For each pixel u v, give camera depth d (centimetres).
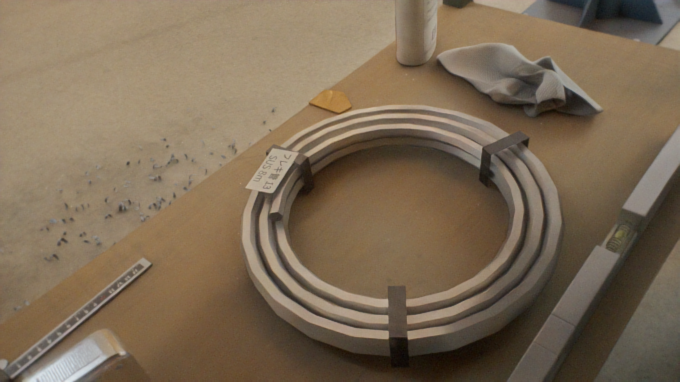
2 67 140.4
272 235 59.4
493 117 73.8
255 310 55.8
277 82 124.4
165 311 56.9
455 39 88.7
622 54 80.7
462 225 61.0
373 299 51.4
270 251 56.8
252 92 122.6
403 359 48.9
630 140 67.9
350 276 57.5
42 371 44.9
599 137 68.8
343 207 64.8
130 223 97.0
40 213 101.2
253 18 147.2
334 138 67.4
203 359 52.5
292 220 64.1
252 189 64.3
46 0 166.5
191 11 153.5
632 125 69.7
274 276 54.9
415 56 83.1
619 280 54.1
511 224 56.0
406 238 60.4
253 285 58.0
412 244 59.8
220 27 145.4
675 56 78.9
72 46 145.2
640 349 71.6
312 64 128.3
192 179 103.4
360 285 56.6
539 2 135.0
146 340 54.7
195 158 106.3
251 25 144.6
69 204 102.1
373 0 147.5
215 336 54.2
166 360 52.9
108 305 58.2
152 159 108.8
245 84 125.1
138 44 142.9
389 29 135.9
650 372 69.4
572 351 49.5
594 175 64.3
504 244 54.3
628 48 81.6
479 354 50.1
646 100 72.9
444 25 92.1
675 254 81.2
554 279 54.9
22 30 153.9
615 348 72.0
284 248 57.3
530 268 52.3
